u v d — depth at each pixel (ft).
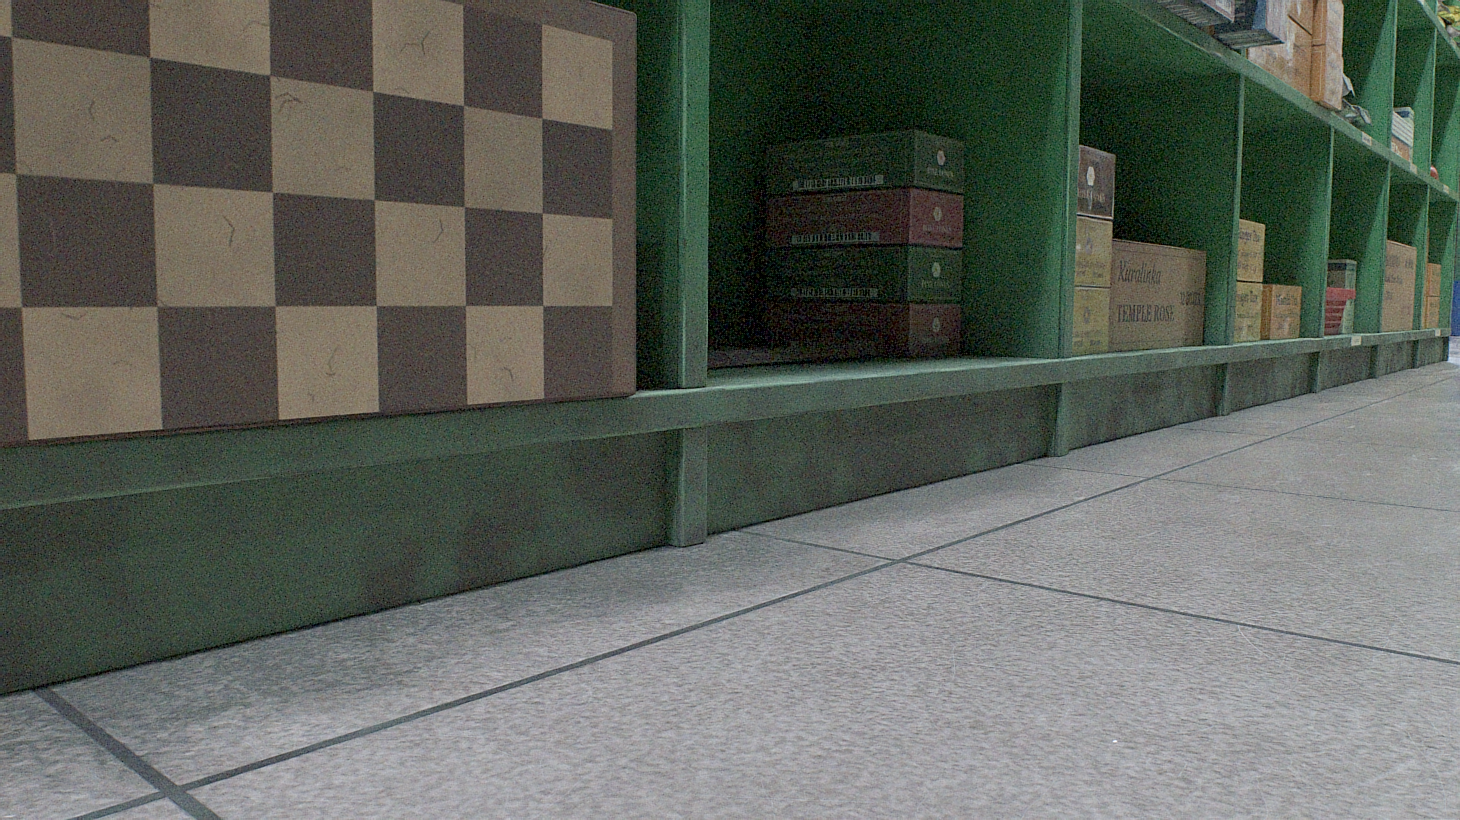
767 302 3.116
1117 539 1.891
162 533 1.204
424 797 0.888
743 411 1.885
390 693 1.123
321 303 1.272
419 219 1.363
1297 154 5.081
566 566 1.665
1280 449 3.090
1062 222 2.853
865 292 2.893
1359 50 6.127
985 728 1.045
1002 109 2.938
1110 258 3.220
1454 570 1.667
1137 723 1.056
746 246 3.204
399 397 1.360
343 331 1.296
